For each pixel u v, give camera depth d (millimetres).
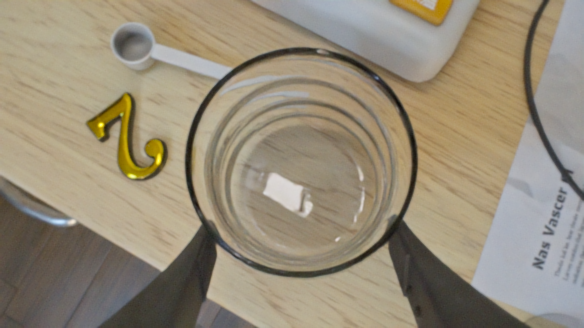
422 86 252
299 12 235
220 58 257
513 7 257
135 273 1072
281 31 259
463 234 240
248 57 257
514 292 234
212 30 260
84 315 1061
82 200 248
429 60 215
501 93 250
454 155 246
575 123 246
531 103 245
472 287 122
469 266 237
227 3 262
